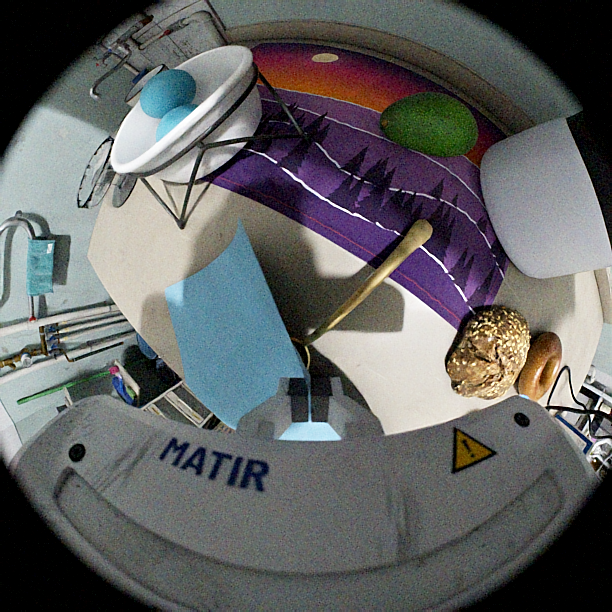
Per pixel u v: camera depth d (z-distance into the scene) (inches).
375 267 6.35
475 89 3.05
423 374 6.61
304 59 4.91
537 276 4.32
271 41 4.58
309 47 4.57
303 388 3.33
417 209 5.82
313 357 7.11
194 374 7.53
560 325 4.89
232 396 6.91
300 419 3.27
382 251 6.24
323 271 6.65
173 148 3.43
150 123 4.12
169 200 7.11
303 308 6.91
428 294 6.19
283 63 5.10
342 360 6.97
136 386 31.40
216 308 6.92
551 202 1.97
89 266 21.04
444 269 5.98
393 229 6.07
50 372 14.33
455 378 6.00
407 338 6.54
